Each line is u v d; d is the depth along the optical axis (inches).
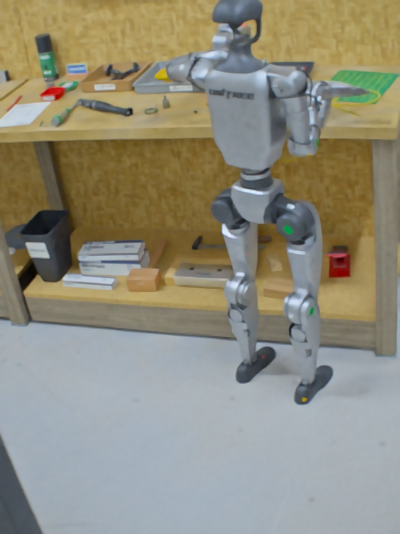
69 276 119.12
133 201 129.05
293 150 80.73
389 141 86.37
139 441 96.86
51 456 96.46
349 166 113.34
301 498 85.16
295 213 84.65
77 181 130.25
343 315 103.13
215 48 87.08
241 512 84.71
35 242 115.58
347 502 83.56
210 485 88.89
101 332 118.23
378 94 92.60
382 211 91.72
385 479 85.49
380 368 102.02
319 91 82.42
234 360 108.07
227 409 99.73
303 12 102.15
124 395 104.92
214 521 84.13
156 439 96.77
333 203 117.71
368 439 91.34
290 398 99.76
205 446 94.53
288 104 76.92
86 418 101.89
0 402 106.99
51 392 107.49
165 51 111.85
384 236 93.55
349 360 104.42
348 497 84.16
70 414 102.99
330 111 90.27
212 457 92.75
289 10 102.60
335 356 105.59
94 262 119.39
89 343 116.23
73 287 118.51
